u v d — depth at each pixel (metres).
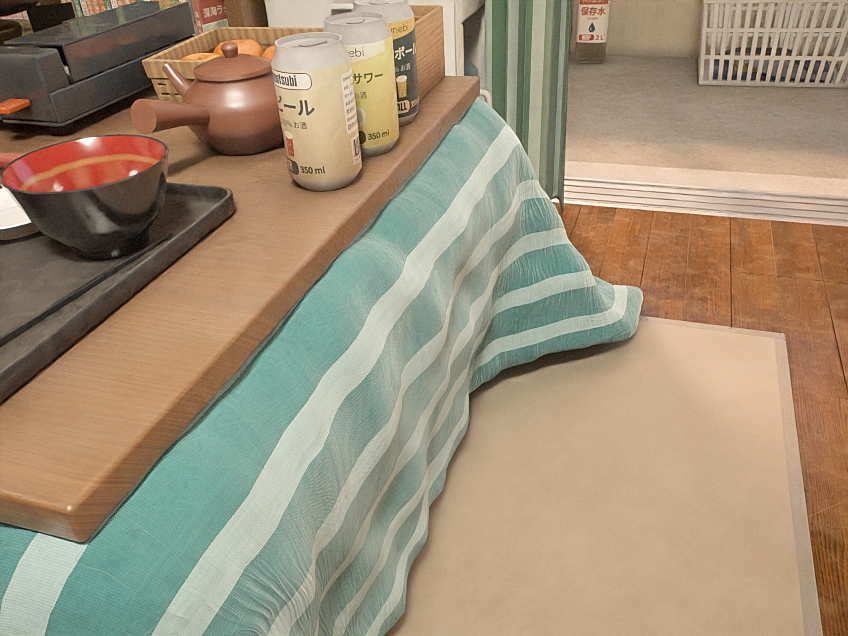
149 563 0.374
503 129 0.942
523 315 1.039
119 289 0.496
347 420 0.560
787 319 1.221
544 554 0.844
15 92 0.793
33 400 0.421
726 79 2.332
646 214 1.575
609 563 0.830
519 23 1.343
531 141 1.429
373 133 0.699
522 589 0.807
